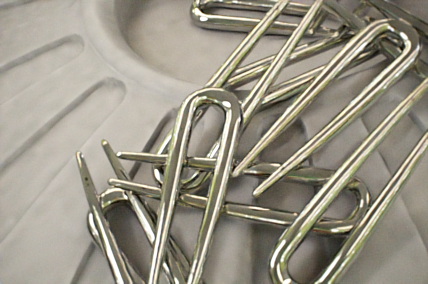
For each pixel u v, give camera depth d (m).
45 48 0.390
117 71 0.361
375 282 0.290
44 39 0.392
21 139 0.355
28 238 0.326
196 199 0.301
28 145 0.355
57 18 0.401
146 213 0.302
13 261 0.323
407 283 0.289
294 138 0.327
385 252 0.295
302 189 0.314
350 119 0.307
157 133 0.339
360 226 0.287
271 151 0.325
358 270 0.293
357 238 0.286
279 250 0.286
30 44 0.394
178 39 0.408
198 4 0.414
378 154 0.316
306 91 0.313
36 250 0.322
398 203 0.304
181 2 0.430
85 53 0.376
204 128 0.333
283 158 0.322
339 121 0.306
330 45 0.346
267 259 0.301
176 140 0.303
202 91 0.311
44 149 0.351
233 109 0.307
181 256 0.297
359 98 0.310
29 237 0.326
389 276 0.291
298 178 0.301
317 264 0.298
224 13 0.418
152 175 0.317
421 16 0.397
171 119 0.342
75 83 0.365
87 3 0.397
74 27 0.391
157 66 0.395
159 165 0.316
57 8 0.413
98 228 0.303
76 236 0.319
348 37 0.348
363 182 0.300
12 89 0.381
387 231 0.299
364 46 0.324
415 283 0.289
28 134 0.355
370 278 0.291
